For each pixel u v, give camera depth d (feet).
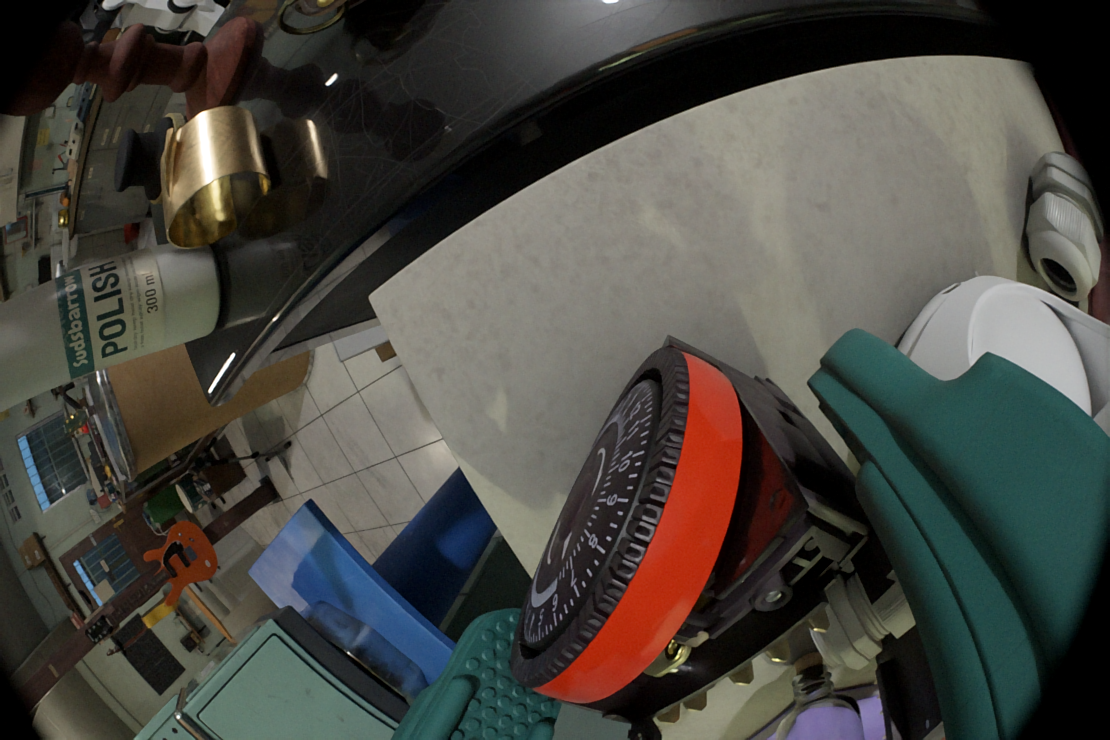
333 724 0.731
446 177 0.355
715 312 0.272
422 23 0.269
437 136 0.321
